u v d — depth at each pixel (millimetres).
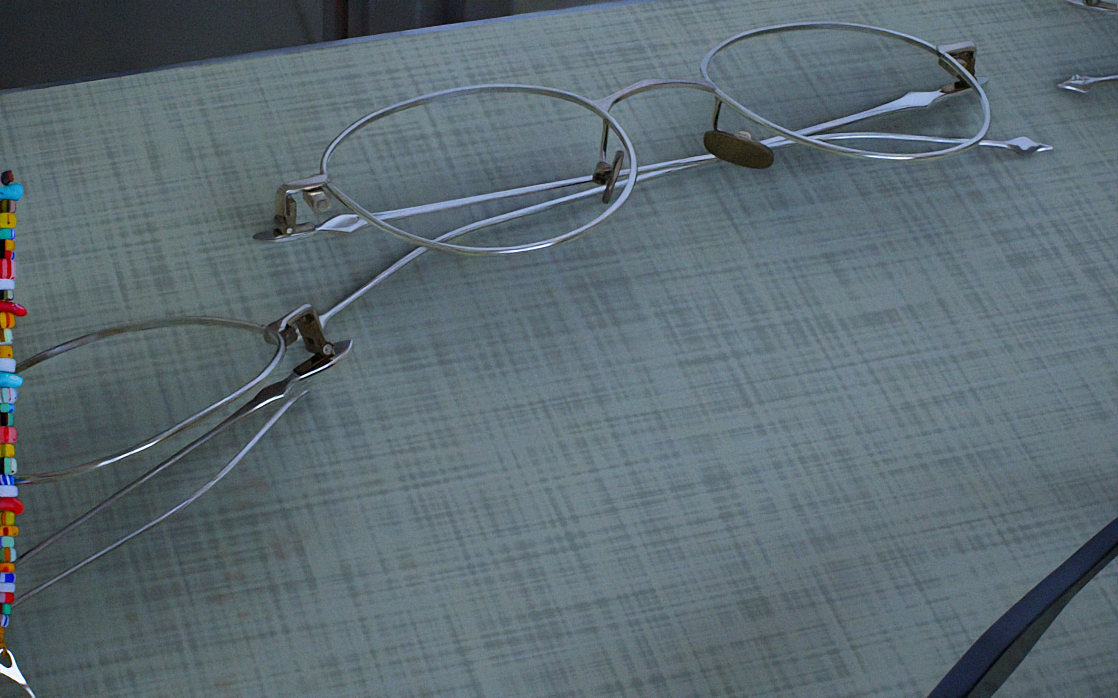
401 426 418
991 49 500
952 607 397
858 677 386
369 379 425
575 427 420
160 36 1712
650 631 390
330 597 391
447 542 400
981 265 454
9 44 1698
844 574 400
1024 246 459
